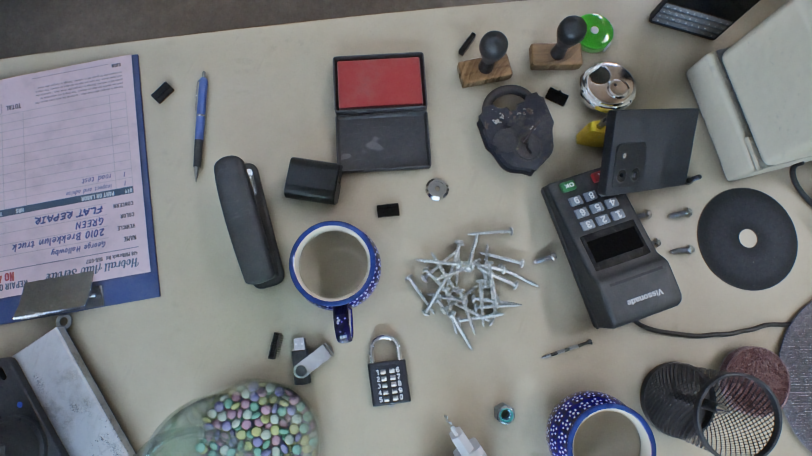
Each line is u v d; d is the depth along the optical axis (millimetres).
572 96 542
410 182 524
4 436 414
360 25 556
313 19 1569
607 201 482
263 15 1571
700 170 527
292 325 498
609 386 488
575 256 480
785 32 402
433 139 533
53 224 511
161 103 540
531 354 494
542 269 508
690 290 505
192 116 537
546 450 478
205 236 514
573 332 497
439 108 539
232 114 538
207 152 530
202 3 1579
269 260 467
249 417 466
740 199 520
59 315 497
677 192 523
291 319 499
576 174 526
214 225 516
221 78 545
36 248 507
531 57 535
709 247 511
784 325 493
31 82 539
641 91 543
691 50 552
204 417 461
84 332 497
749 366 472
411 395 487
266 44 552
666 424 479
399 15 558
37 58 550
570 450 402
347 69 532
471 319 485
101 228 511
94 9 1577
